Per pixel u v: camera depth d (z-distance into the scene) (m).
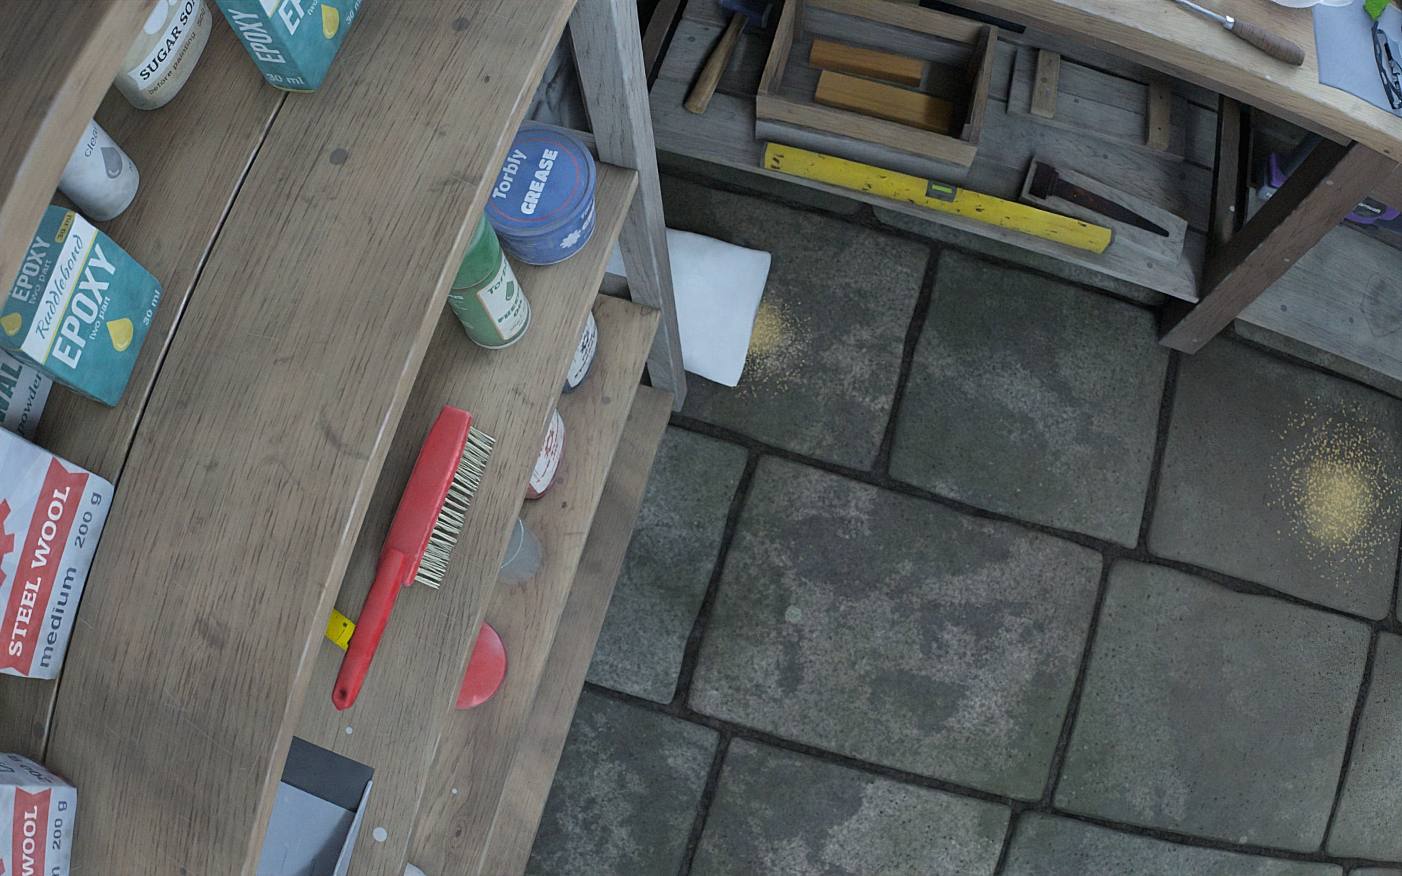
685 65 1.845
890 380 1.909
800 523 1.843
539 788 1.613
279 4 0.580
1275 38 1.066
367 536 0.952
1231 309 1.696
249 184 0.649
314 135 0.657
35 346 0.507
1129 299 1.960
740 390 1.908
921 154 1.782
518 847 1.588
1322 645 1.767
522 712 1.278
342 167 0.650
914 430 1.885
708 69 1.810
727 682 1.775
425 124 0.657
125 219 0.645
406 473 0.967
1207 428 1.880
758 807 1.720
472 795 1.250
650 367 1.684
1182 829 1.688
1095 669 1.769
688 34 1.863
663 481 1.864
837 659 1.782
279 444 0.602
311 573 0.582
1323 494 1.844
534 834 1.597
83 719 0.558
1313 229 1.379
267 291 0.628
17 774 0.491
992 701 1.758
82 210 0.630
